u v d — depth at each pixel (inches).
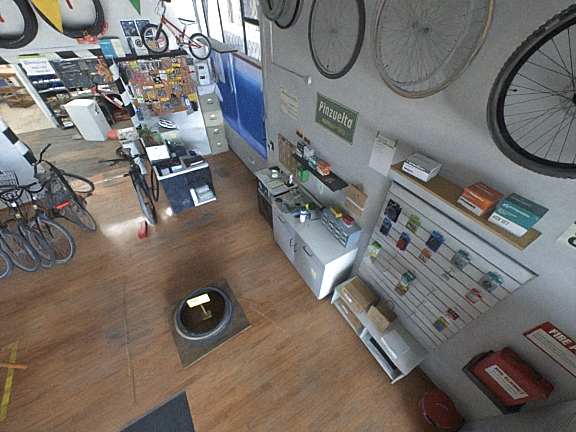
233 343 109.19
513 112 46.51
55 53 134.46
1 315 116.58
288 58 101.47
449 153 59.47
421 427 89.60
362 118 79.02
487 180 54.51
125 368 101.64
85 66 241.45
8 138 145.42
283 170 146.32
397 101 66.28
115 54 142.19
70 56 138.09
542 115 41.48
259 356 105.60
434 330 84.33
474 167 55.82
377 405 94.04
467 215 53.41
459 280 68.63
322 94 91.28
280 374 100.92
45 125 262.76
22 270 134.37
